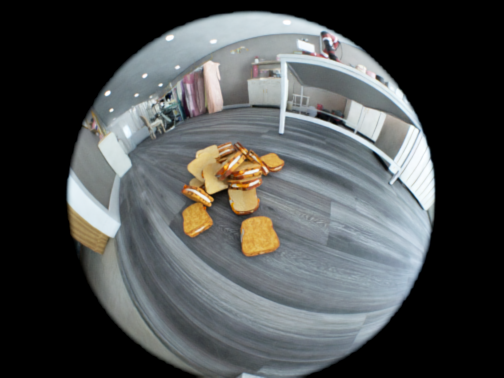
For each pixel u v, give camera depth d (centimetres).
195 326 13.2
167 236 33.0
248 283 23.9
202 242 32.0
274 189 43.8
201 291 21.9
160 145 120.3
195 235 33.3
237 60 127.8
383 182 42.2
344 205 35.8
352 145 79.3
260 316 17.1
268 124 104.0
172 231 34.4
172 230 34.7
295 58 23.4
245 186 33.6
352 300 12.7
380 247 19.7
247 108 228.1
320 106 139.6
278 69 127.3
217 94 217.0
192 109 266.6
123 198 52.2
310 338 8.6
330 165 53.1
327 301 16.2
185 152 76.9
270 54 94.5
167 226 35.8
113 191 47.0
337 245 26.8
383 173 49.4
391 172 46.3
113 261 18.4
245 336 12.5
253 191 39.5
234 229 34.6
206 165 37.8
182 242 31.8
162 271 24.1
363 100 44.0
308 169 50.8
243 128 97.7
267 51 87.8
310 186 43.6
